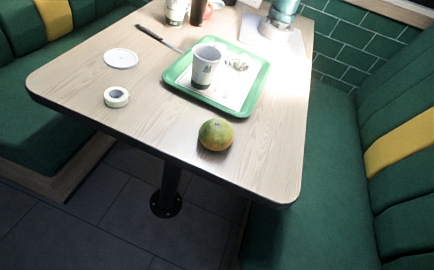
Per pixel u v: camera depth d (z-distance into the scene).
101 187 1.188
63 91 0.551
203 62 0.581
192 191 1.291
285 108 0.706
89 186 1.177
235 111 0.642
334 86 1.469
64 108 0.525
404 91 1.030
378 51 1.258
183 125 0.570
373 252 0.803
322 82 1.440
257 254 0.714
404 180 0.807
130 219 1.124
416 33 1.155
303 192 0.881
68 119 0.849
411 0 1.125
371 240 0.831
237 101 0.669
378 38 1.219
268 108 0.687
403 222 0.739
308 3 1.219
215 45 0.775
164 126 0.555
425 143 0.811
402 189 0.797
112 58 0.661
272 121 0.655
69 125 0.842
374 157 0.993
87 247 1.011
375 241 0.833
